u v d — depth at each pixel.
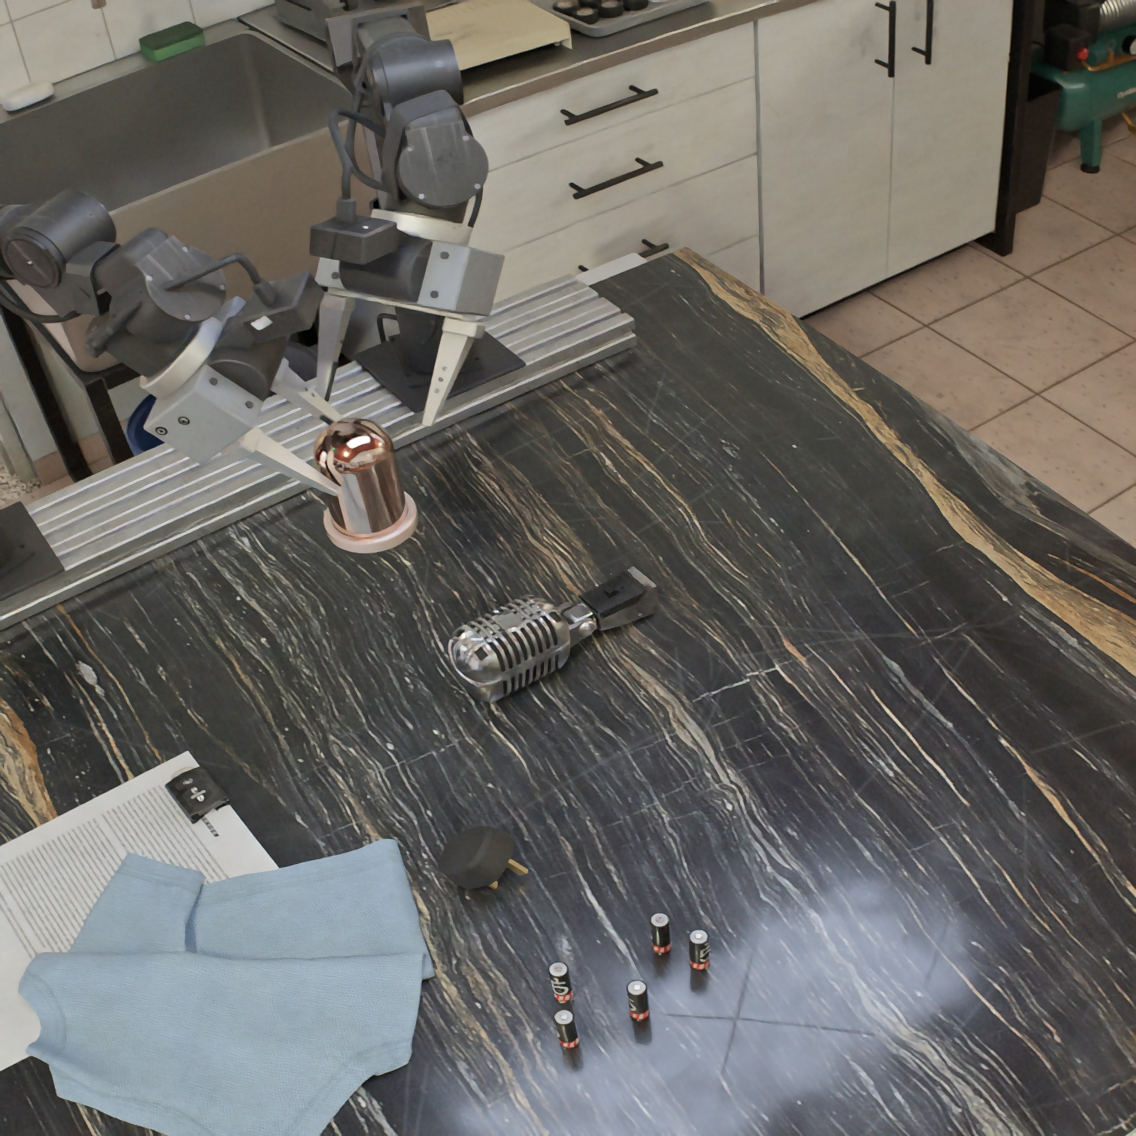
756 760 1.256
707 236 2.707
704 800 1.231
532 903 1.173
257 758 1.295
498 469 1.537
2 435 2.851
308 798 1.261
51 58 2.372
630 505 1.485
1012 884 1.147
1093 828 1.176
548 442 1.561
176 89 2.467
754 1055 1.062
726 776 1.247
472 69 2.277
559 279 1.700
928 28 2.614
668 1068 1.060
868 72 2.663
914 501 1.460
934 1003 1.079
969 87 2.845
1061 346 3.011
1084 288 3.151
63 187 2.459
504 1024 1.097
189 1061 1.084
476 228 2.399
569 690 1.325
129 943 1.163
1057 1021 1.056
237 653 1.385
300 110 2.453
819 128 2.688
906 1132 1.005
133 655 1.392
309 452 1.518
